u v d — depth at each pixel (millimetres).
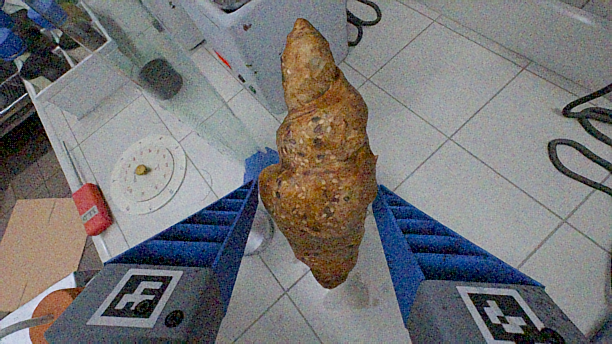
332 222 122
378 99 392
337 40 374
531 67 362
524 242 294
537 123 335
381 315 297
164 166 421
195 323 72
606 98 329
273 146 400
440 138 353
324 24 333
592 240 283
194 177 410
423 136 358
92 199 412
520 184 314
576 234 287
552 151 314
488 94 361
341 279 172
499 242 298
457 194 324
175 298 76
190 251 98
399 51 414
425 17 426
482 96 361
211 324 84
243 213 119
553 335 68
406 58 407
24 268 1467
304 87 110
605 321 259
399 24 432
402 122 372
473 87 368
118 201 418
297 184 119
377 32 435
